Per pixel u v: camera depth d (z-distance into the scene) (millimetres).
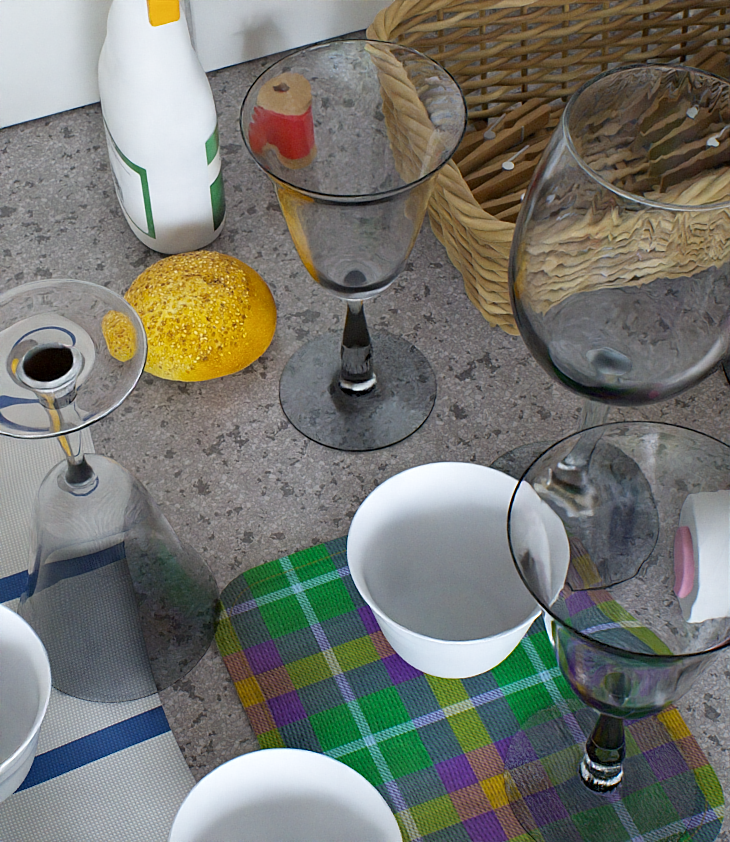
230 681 764
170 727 753
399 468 823
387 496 732
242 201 940
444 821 711
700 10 994
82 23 952
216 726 751
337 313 885
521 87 946
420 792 720
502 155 930
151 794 734
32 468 844
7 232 943
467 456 824
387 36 884
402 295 888
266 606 781
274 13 983
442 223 874
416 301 885
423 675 752
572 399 838
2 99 975
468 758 727
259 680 759
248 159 959
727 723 728
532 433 828
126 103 856
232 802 673
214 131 870
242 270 870
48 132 988
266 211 933
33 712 726
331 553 794
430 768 726
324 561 792
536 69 979
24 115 988
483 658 707
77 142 981
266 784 673
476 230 798
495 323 857
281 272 906
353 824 668
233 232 927
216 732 750
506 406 839
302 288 898
